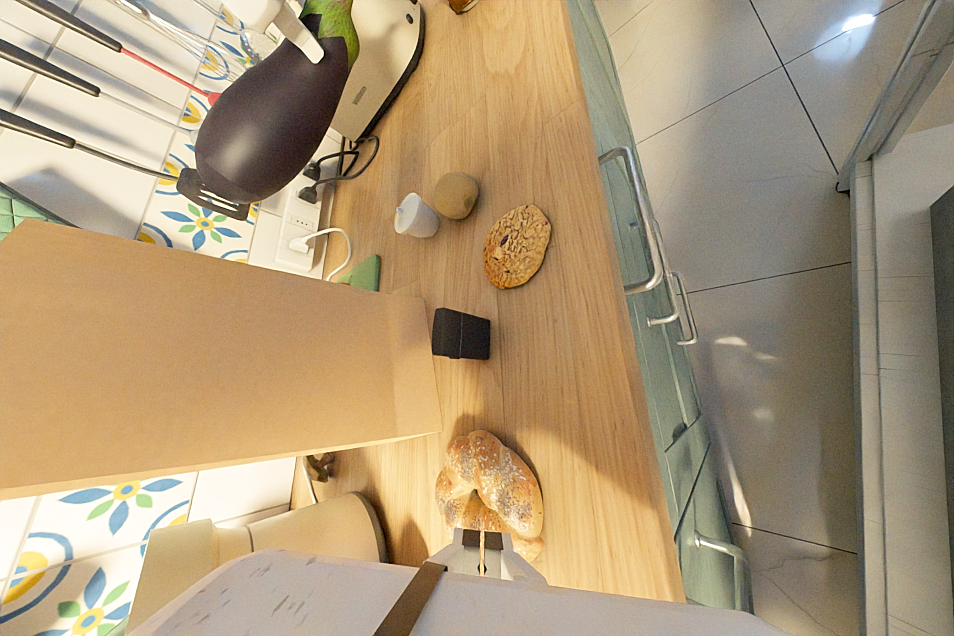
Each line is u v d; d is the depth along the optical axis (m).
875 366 0.482
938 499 0.416
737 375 0.694
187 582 0.186
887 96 0.423
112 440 0.137
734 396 0.691
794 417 0.617
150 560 0.190
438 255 0.322
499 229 0.245
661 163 0.914
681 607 0.090
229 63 0.558
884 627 0.433
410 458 0.288
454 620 0.082
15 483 0.118
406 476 0.287
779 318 0.661
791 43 0.740
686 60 0.919
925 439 0.432
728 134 0.800
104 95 0.409
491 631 0.079
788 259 0.669
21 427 0.122
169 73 0.470
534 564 0.177
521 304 0.223
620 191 0.461
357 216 0.554
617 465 0.155
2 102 0.379
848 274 0.601
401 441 0.305
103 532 0.365
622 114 0.811
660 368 0.383
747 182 0.750
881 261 0.492
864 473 0.470
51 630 0.326
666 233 0.865
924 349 0.447
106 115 0.448
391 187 0.459
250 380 0.184
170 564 0.191
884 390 0.466
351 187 0.621
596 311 0.179
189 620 0.076
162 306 0.172
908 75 0.387
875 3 0.647
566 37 0.245
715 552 0.393
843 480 0.558
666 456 0.270
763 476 0.633
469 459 0.199
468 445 0.208
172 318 0.172
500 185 0.268
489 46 0.328
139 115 0.477
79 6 0.452
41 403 0.127
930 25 0.334
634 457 0.150
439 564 0.105
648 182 0.932
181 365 0.164
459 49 0.380
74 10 0.447
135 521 0.385
